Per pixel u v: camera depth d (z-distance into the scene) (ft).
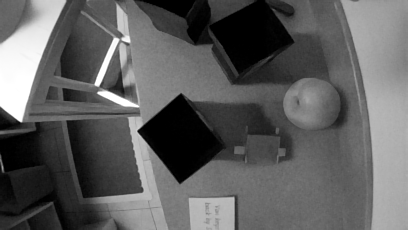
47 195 4.151
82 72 4.047
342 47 0.829
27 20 0.985
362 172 0.823
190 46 1.036
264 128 1.031
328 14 0.861
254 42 1.018
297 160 1.029
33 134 4.134
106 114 2.142
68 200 4.129
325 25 0.917
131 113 2.907
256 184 1.037
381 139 0.725
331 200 1.026
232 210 1.020
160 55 1.041
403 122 0.584
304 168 1.028
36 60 0.985
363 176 0.816
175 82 1.041
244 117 1.034
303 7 1.013
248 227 1.042
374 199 0.788
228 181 1.041
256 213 1.040
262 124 1.031
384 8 0.549
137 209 4.073
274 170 1.033
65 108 1.411
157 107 1.046
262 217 1.039
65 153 4.107
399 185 0.618
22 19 0.987
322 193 1.027
